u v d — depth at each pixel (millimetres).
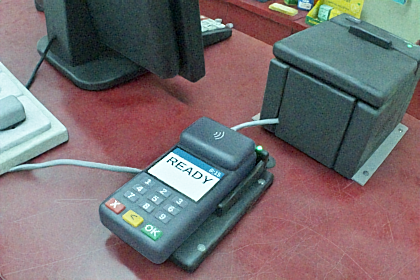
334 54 426
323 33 471
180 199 349
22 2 837
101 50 619
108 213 335
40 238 352
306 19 1792
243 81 607
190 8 440
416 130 544
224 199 375
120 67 579
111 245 356
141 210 338
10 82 510
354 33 478
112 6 481
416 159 490
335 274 347
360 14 1844
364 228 393
